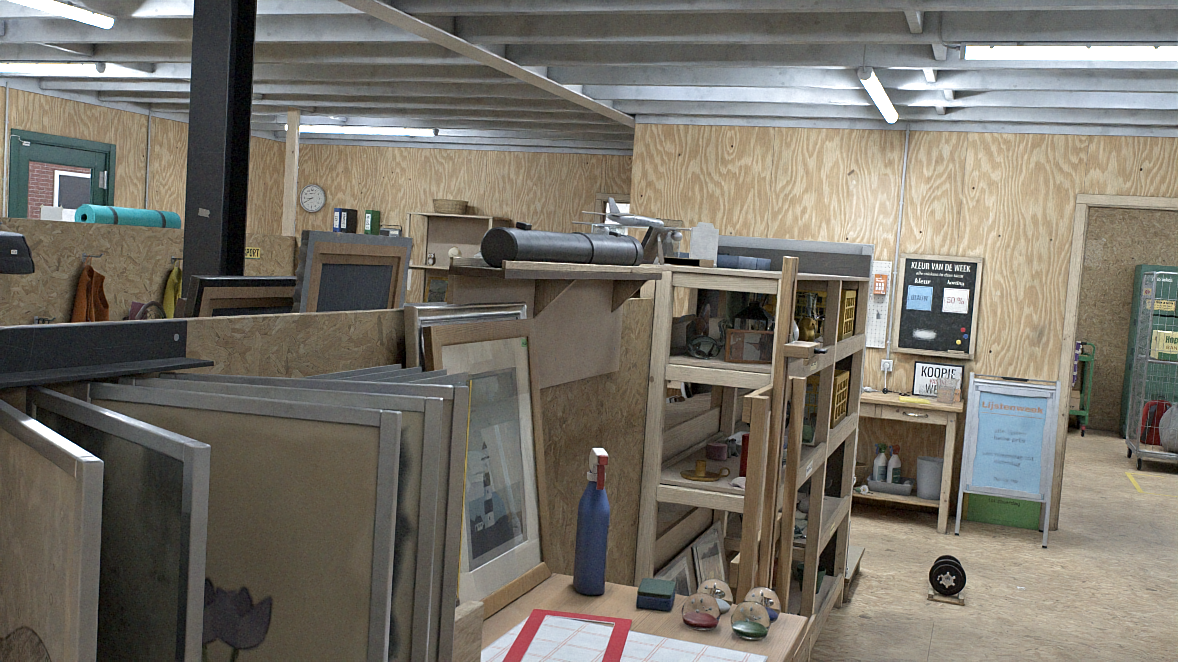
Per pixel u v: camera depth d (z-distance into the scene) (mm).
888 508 7245
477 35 5265
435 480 1207
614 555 3066
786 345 2659
